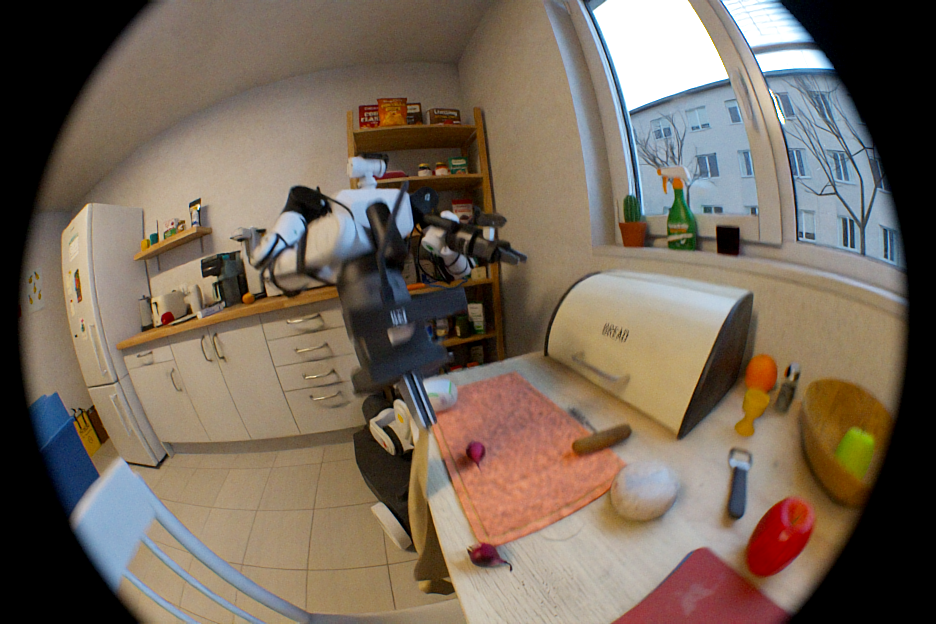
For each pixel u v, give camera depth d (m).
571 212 0.865
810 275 0.186
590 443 0.292
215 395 1.020
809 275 0.188
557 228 0.966
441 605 0.285
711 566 0.092
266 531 0.712
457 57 1.347
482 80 1.187
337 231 0.294
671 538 0.149
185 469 0.902
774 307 0.279
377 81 1.326
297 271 0.323
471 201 1.573
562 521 0.215
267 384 1.114
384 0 0.678
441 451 0.348
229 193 1.215
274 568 0.548
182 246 1.156
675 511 0.177
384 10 0.761
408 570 0.653
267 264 0.368
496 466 0.308
